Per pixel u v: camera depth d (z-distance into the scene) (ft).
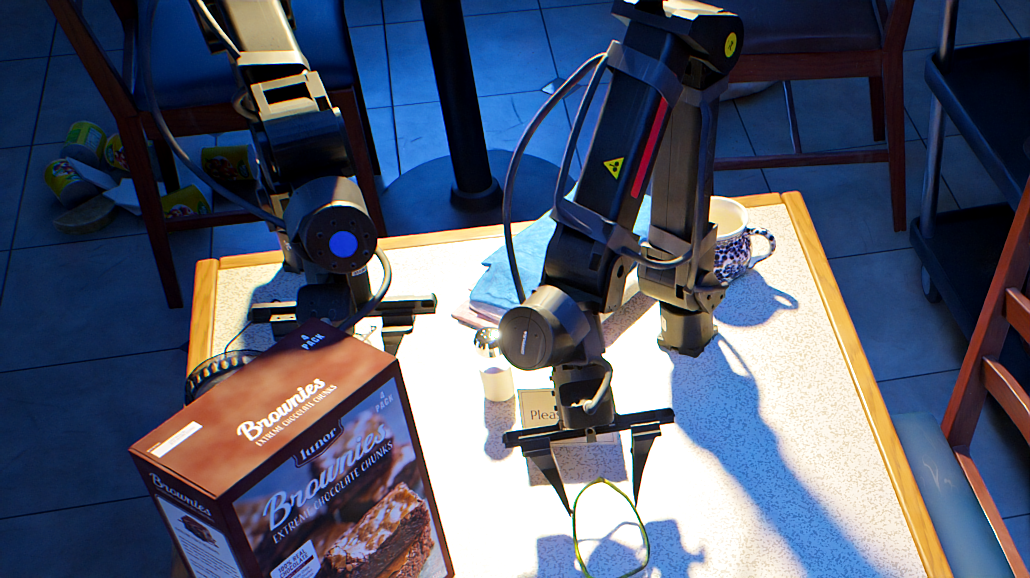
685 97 4.477
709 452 4.891
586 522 4.651
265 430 3.583
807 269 5.604
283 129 3.917
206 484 3.450
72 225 9.518
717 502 4.731
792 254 5.667
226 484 3.452
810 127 10.774
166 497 3.595
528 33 11.588
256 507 3.552
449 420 4.956
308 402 3.658
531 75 11.150
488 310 5.286
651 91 4.236
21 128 10.419
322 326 3.865
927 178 8.684
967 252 8.922
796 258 5.650
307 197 3.922
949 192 10.252
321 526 3.803
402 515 4.098
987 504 6.190
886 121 9.206
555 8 11.882
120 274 9.308
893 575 4.539
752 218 5.823
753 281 5.541
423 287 5.449
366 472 3.872
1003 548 6.018
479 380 5.101
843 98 11.070
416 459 4.043
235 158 9.878
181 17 8.466
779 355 5.248
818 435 4.966
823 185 10.260
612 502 4.716
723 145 10.569
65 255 9.424
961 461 6.366
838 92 11.128
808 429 4.985
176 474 3.473
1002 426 8.598
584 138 10.572
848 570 4.547
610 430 4.551
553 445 4.876
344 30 8.526
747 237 5.422
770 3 8.813
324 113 3.956
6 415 8.381
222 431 3.576
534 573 4.496
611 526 4.643
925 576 4.541
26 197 9.846
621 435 4.933
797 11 8.761
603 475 4.799
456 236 5.672
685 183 4.687
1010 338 8.365
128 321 8.991
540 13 11.817
